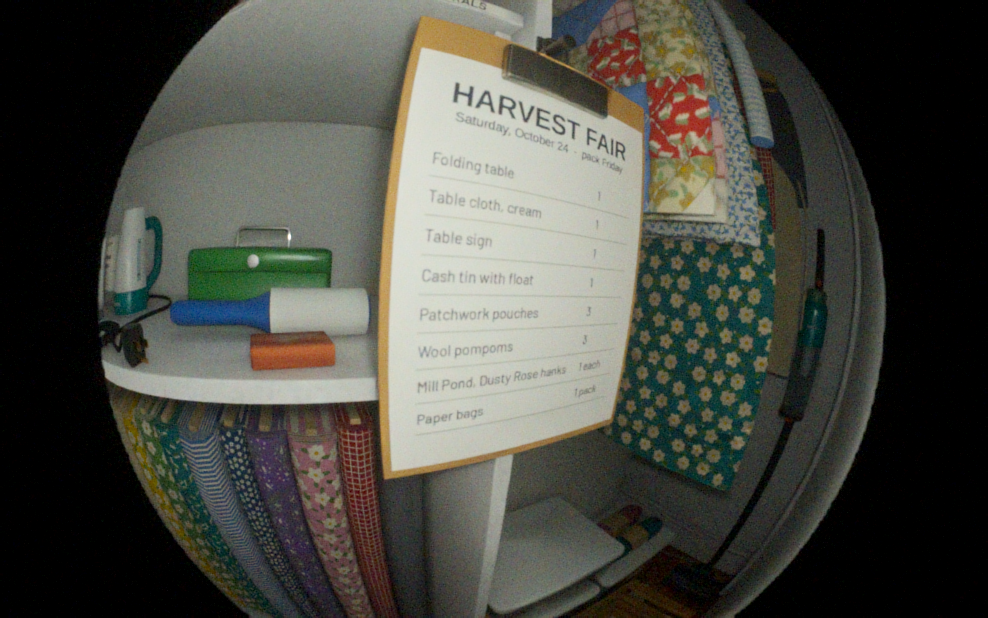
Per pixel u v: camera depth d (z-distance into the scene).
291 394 0.206
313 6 0.166
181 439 0.237
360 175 0.566
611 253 0.279
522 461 0.752
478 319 0.226
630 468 1.166
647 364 0.513
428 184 0.193
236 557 0.266
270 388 0.197
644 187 0.319
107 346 0.109
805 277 0.451
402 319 0.200
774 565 0.165
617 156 0.266
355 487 0.390
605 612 0.608
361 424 0.399
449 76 0.184
